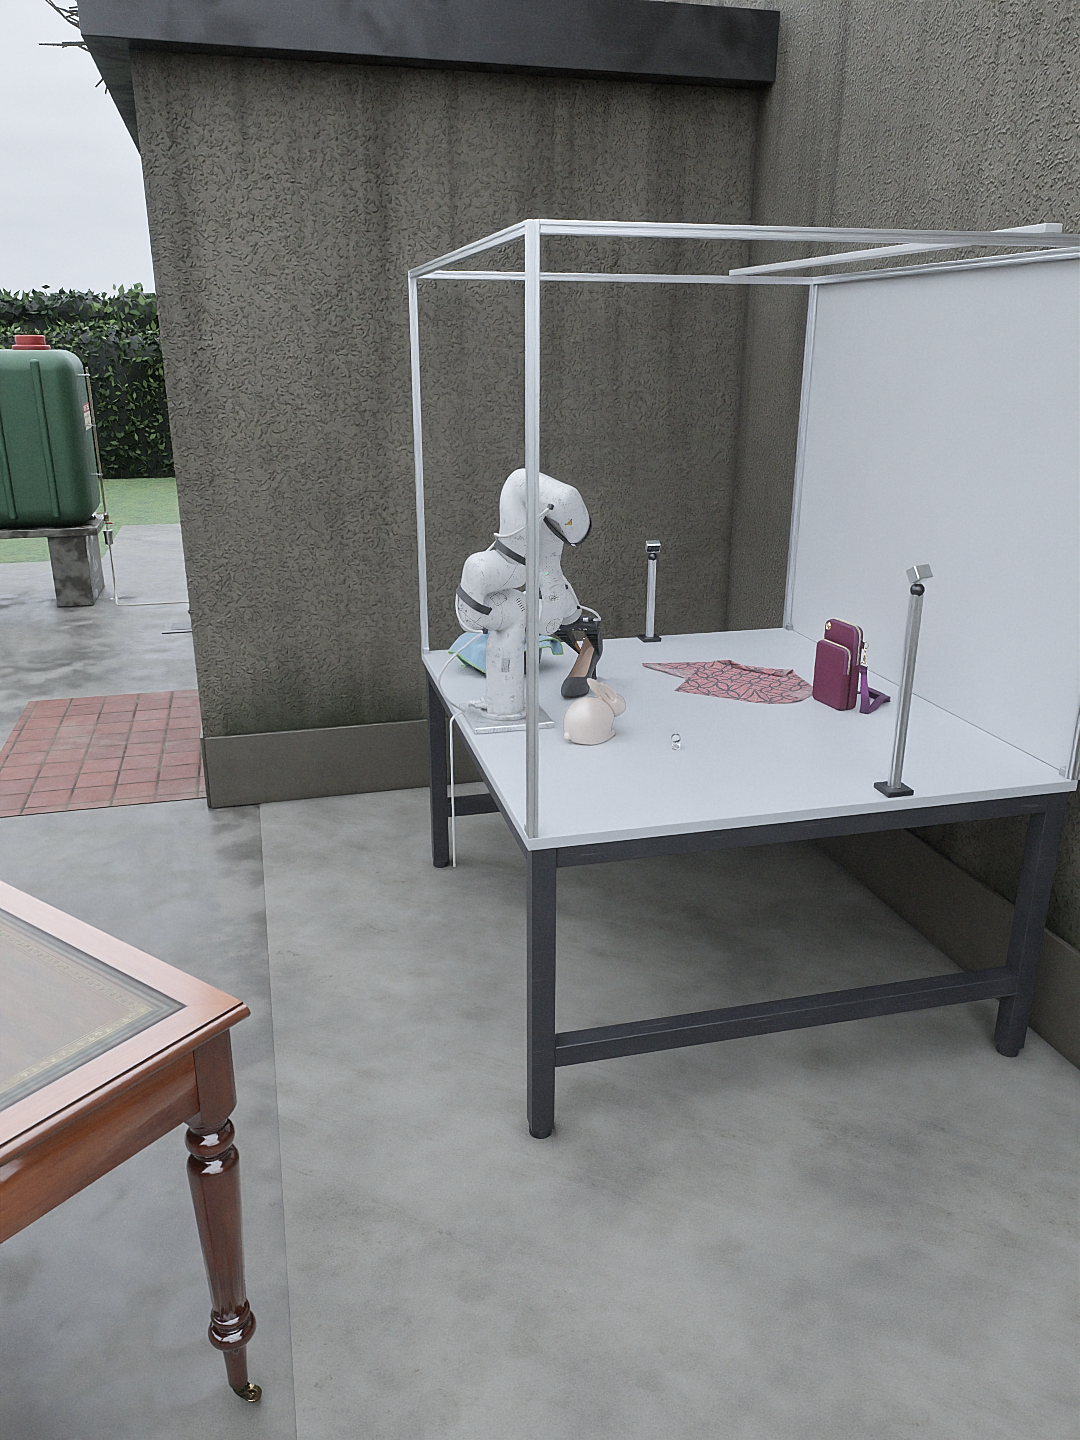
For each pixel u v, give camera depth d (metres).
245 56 3.257
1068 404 2.300
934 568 2.801
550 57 3.366
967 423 2.627
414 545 3.861
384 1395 1.761
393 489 3.780
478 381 3.737
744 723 2.704
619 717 2.745
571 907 3.274
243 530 3.694
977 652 2.659
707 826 2.163
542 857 2.104
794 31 3.420
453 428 3.766
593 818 2.163
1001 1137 2.333
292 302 3.508
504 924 3.177
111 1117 1.392
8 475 6.619
